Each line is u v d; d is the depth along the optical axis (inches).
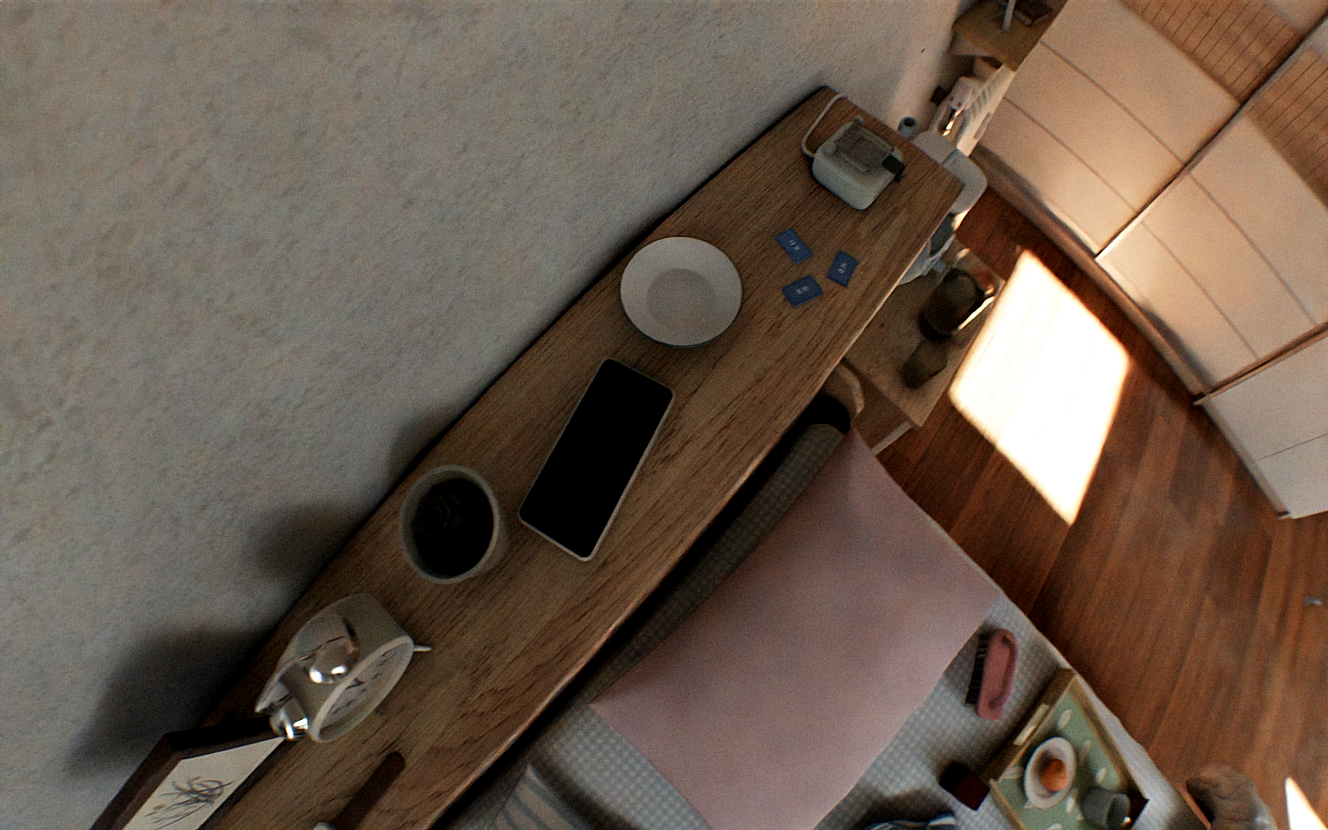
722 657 28.43
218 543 10.59
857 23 19.47
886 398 36.87
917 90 35.83
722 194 19.02
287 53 5.70
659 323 16.98
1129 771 25.36
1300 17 19.24
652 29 11.43
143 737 11.07
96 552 7.24
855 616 28.30
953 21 30.66
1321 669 39.60
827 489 31.96
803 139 19.68
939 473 56.42
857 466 32.62
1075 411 57.76
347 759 13.23
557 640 14.34
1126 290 58.67
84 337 5.32
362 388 12.18
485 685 13.97
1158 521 51.90
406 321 12.03
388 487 15.96
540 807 27.27
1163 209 46.08
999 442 57.13
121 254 5.28
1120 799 23.96
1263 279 37.31
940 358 37.28
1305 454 40.28
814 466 36.33
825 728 26.18
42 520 5.77
